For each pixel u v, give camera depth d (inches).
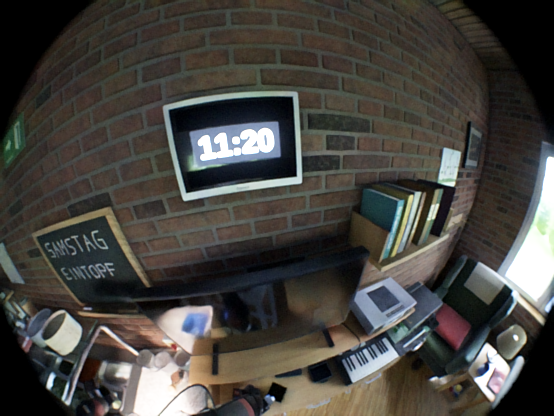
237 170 14.50
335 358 27.85
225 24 8.72
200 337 16.31
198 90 11.33
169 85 10.32
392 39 11.16
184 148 12.41
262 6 8.22
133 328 22.44
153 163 13.17
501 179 23.33
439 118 17.94
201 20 7.87
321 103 14.44
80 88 6.64
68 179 10.05
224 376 17.48
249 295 14.39
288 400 21.94
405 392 29.01
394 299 23.42
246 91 12.52
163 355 24.15
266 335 18.97
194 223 16.85
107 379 16.64
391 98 15.21
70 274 13.89
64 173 9.56
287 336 20.52
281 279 14.37
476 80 14.91
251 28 9.48
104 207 13.04
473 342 21.12
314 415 30.70
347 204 20.90
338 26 10.22
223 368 18.66
